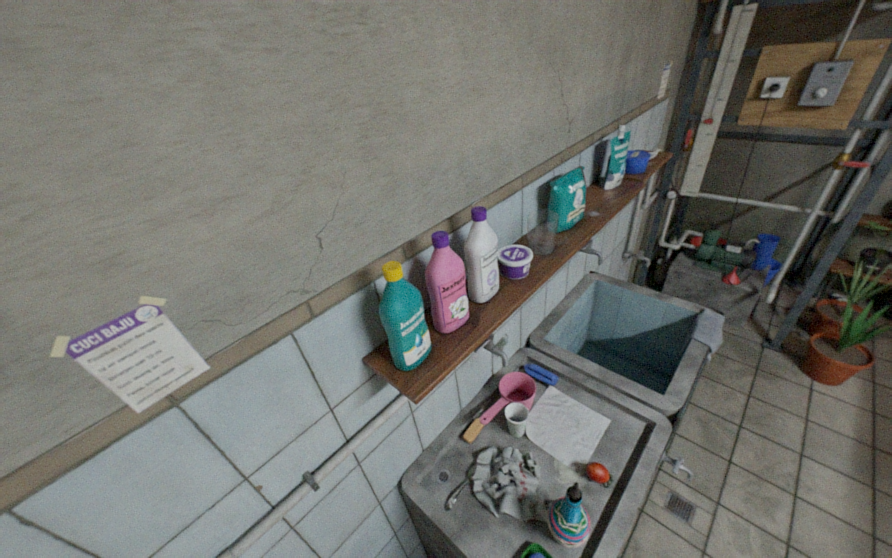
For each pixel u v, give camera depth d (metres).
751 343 2.351
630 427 1.214
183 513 0.629
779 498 1.627
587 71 1.169
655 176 2.249
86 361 0.458
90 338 0.453
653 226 2.426
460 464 1.178
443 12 0.683
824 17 2.073
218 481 0.660
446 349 0.819
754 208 2.745
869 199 1.683
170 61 0.424
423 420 1.134
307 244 0.634
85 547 0.531
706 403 2.044
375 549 1.182
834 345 2.039
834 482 1.653
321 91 0.564
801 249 2.675
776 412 1.953
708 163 2.801
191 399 0.574
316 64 0.545
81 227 0.415
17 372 0.415
